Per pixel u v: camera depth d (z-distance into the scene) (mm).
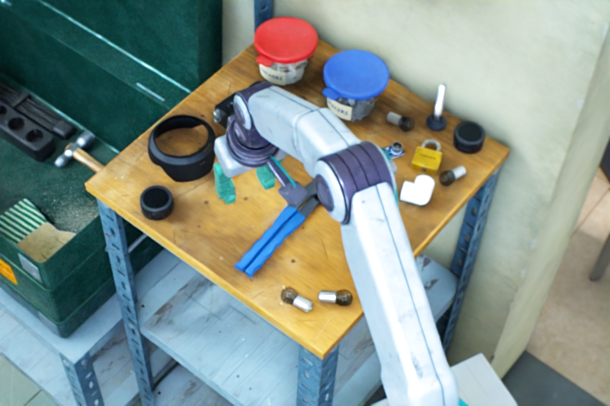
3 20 2144
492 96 1525
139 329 1865
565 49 1359
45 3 2086
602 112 1551
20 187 2138
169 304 1871
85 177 2144
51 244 2009
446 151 1555
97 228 1796
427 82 1608
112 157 2171
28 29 2091
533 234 1672
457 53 1516
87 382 1981
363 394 1753
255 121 1173
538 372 2294
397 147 1545
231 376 1784
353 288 1425
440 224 1479
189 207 1515
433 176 1529
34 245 2011
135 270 1991
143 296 1883
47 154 2169
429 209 1495
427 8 1496
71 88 2136
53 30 2037
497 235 1742
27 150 2163
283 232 1471
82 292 1879
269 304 1417
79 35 2027
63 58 2069
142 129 2037
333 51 1684
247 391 1766
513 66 1452
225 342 1822
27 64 2208
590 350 2318
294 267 1449
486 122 1573
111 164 1569
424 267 1891
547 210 1618
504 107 1522
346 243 1015
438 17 1493
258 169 1411
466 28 1467
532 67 1426
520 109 1501
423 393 987
